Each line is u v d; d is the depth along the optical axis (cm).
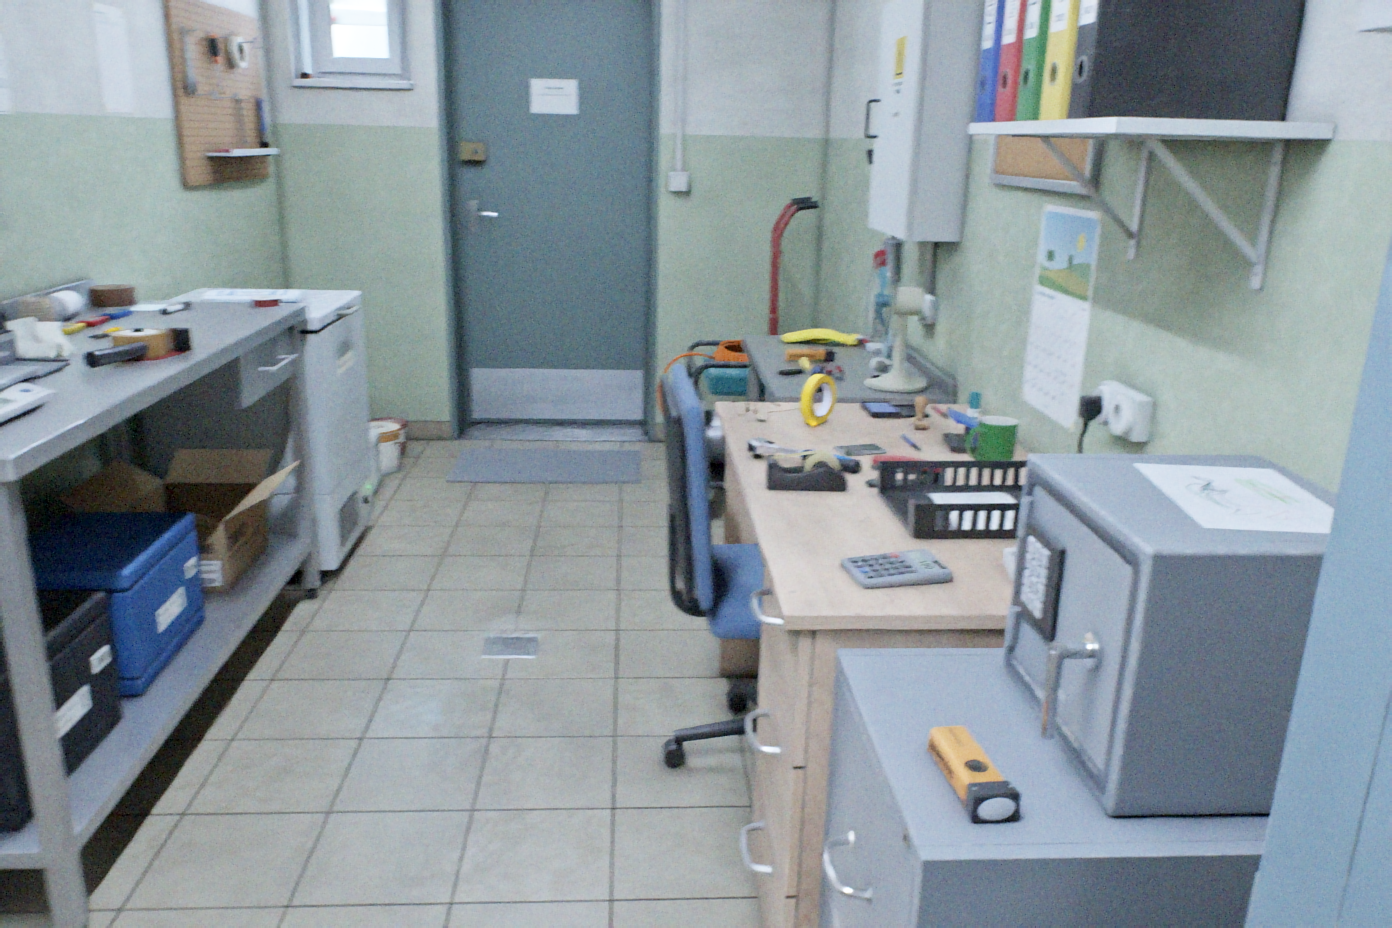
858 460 220.0
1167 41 142.1
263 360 286.6
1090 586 120.9
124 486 302.8
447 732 265.4
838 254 460.0
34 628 176.5
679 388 228.0
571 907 206.4
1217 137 146.1
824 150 489.5
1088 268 209.9
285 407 331.7
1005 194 256.7
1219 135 136.3
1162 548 107.3
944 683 144.0
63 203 297.7
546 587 352.0
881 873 125.5
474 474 464.3
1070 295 218.4
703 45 473.5
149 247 351.4
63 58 297.3
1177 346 175.9
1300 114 144.2
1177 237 176.1
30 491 282.2
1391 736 53.7
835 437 247.0
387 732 264.6
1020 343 246.2
